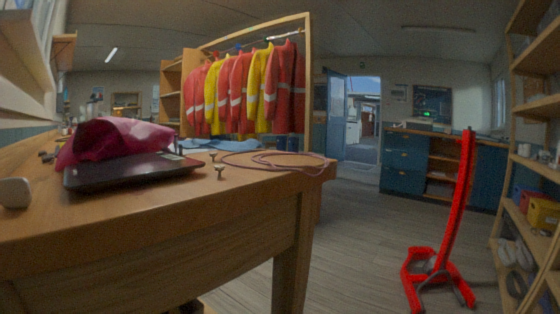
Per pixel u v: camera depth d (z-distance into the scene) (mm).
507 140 2019
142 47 3911
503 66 1993
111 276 203
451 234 1021
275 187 354
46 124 1082
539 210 646
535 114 914
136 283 229
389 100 4527
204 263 308
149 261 243
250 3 2517
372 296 1157
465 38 2250
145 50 4156
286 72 1796
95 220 170
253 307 1127
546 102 529
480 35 1937
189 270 289
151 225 214
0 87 212
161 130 490
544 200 700
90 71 4841
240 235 356
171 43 3968
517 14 654
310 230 500
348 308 1086
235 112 2015
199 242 298
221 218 284
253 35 3855
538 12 505
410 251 1439
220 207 281
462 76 3302
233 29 3506
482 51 2411
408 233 1893
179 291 278
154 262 248
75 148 454
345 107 5172
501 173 1809
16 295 101
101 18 2156
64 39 1014
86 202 206
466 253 1372
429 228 1933
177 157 385
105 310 192
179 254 276
